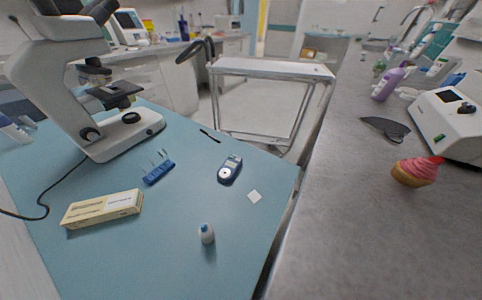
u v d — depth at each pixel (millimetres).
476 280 210
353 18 2483
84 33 395
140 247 344
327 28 2626
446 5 1378
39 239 351
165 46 1426
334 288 200
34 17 348
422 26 1670
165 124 708
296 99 2637
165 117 753
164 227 376
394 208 285
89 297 283
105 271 311
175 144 606
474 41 900
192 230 372
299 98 2670
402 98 654
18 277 257
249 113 2243
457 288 203
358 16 2441
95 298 282
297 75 819
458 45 1013
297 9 3718
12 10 1032
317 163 366
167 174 496
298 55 2959
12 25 1048
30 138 591
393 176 336
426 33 1493
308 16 2752
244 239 360
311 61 1038
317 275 210
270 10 4136
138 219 389
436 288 203
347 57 1250
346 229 256
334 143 423
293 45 3153
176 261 326
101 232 365
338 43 2762
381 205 289
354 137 446
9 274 250
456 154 360
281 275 209
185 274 311
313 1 2616
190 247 346
